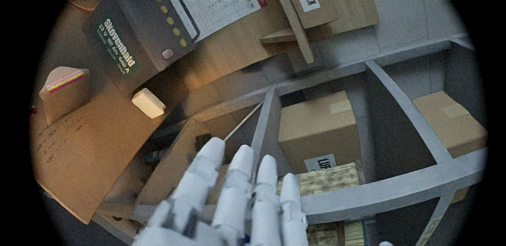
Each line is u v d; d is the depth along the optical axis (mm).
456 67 428
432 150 226
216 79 715
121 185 724
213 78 692
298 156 564
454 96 484
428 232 270
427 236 282
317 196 273
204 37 598
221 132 873
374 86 510
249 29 566
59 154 274
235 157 122
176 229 54
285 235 94
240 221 77
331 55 589
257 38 580
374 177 895
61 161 275
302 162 578
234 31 576
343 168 386
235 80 706
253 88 715
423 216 270
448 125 298
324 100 593
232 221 74
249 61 632
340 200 249
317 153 546
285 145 544
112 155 398
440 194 194
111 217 628
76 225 750
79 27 342
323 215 251
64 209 717
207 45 617
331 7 362
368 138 758
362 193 240
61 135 286
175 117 867
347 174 365
